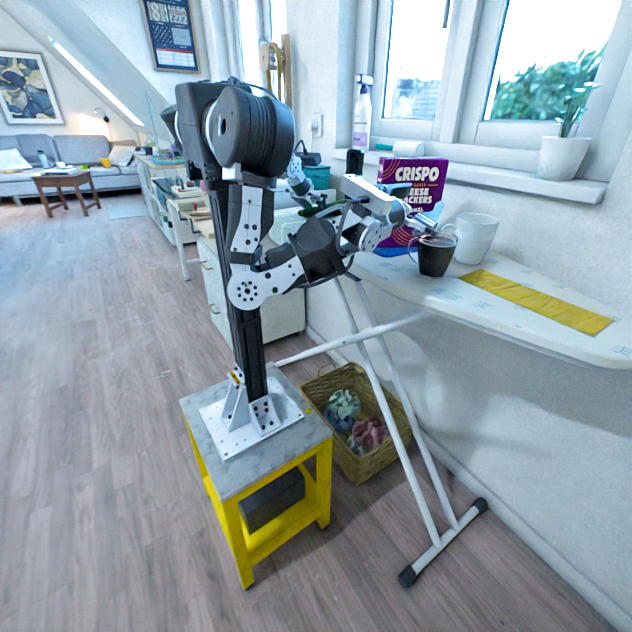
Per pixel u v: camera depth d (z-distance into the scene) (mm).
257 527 966
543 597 969
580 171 779
